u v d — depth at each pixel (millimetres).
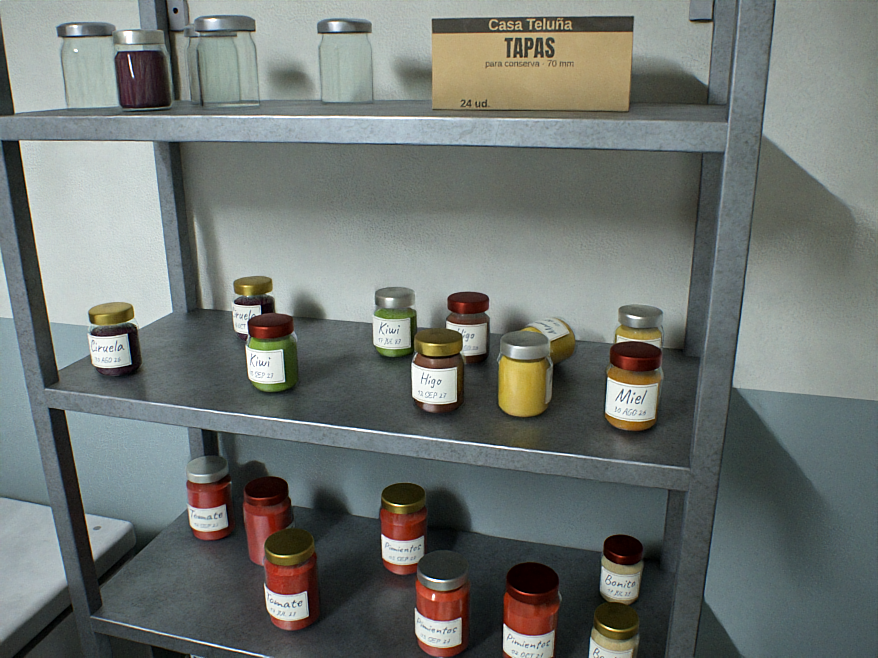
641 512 1274
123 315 1037
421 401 935
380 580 1233
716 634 1308
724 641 1308
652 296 1157
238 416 949
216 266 1344
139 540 1605
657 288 1151
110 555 1384
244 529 1371
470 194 1183
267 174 1263
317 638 1105
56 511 1090
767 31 665
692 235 1113
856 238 1054
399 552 1222
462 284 1232
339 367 1093
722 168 714
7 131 911
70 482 1085
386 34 1140
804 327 1111
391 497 1221
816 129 1025
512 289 1212
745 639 1296
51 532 1407
